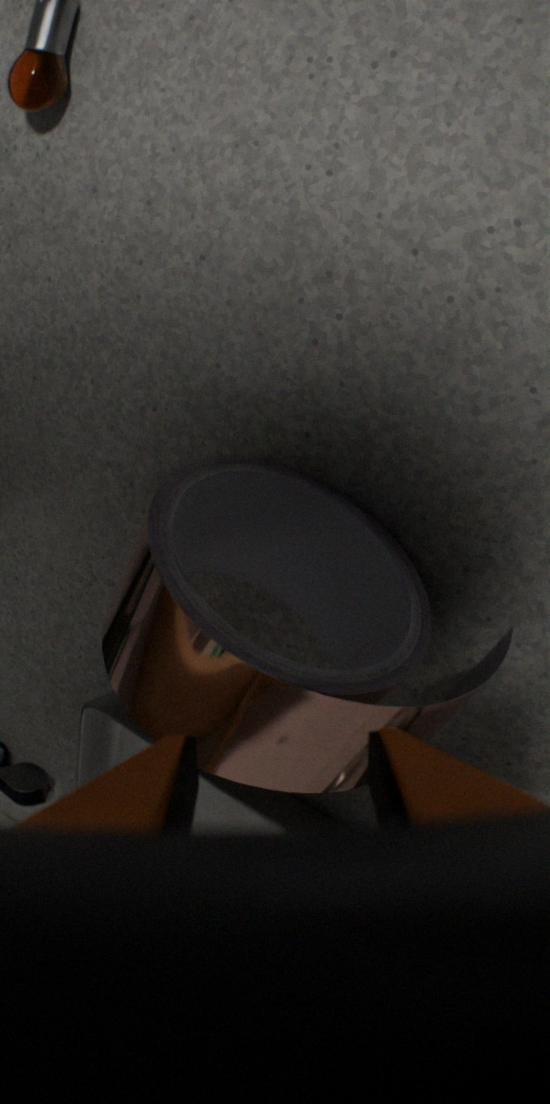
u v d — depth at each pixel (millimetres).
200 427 261
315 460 241
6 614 388
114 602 211
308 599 259
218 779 316
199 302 237
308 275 212
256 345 233
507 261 179
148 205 229
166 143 215
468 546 225
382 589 230
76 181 239
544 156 161
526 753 247
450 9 153
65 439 301
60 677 386
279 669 172
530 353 188
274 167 201
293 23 175
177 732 194
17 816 513
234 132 202
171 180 220
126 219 236
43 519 333
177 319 245
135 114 215
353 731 185
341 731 184
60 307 270
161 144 216
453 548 228
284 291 219
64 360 282
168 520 193
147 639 187
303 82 183
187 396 258
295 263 213
